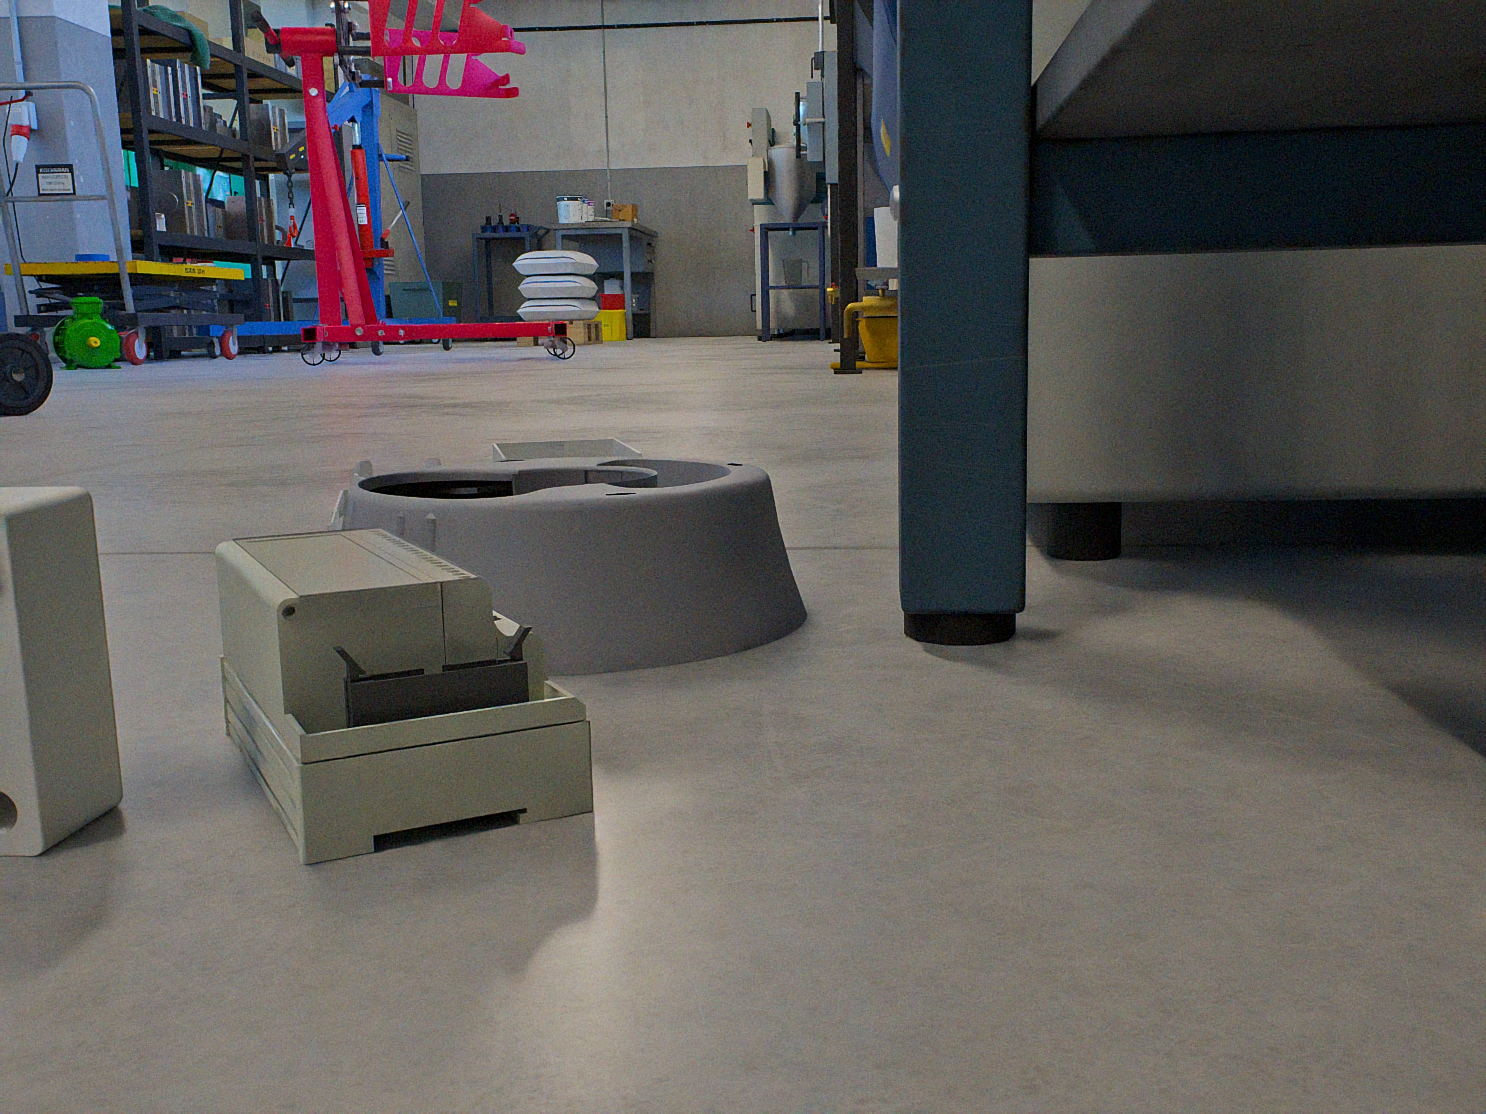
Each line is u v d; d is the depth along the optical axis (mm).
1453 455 664
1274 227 507
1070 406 675
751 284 11793
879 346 3375
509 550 500
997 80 493
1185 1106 220
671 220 11765
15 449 1532
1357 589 618
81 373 4434
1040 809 352
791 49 11474
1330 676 473
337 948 282
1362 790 361
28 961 280
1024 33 490
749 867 318
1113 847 326
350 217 5247
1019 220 499
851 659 510
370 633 344
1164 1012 249
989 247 502
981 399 510
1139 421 673
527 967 271
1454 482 666
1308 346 662
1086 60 383
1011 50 491
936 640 530
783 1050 238
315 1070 236
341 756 326
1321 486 671
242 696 397
